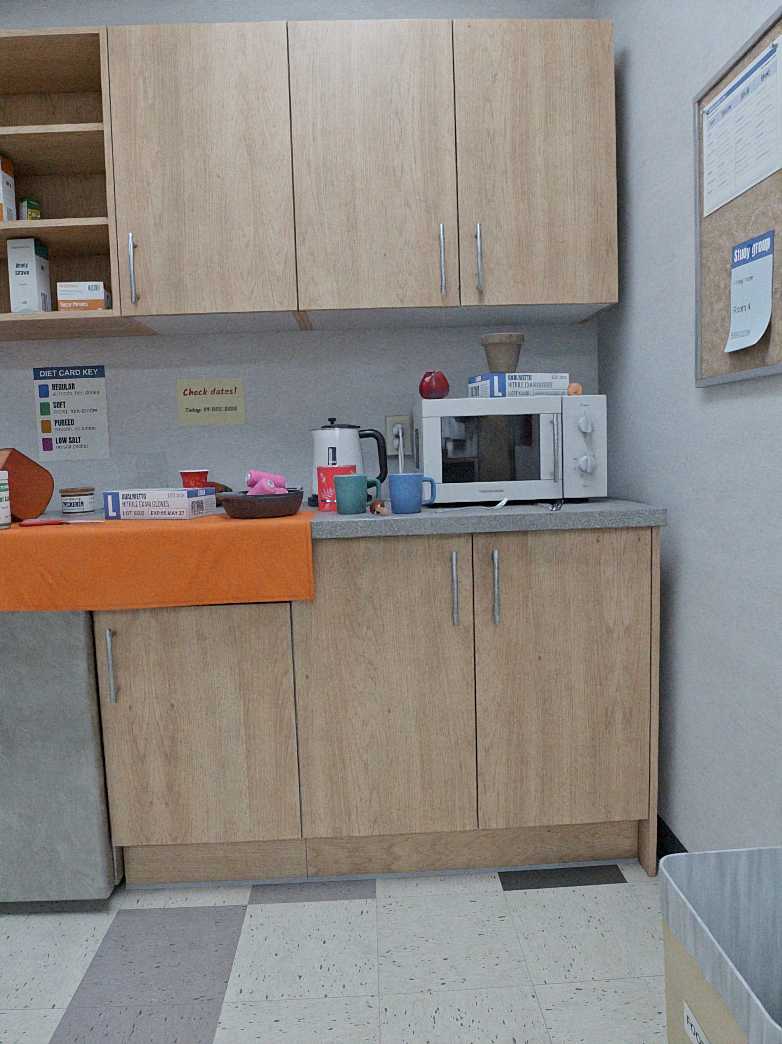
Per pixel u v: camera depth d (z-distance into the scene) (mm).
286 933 1544
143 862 1713
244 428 2132
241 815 1644
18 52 1775
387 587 1607
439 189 1778
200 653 1605
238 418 2126
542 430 1740
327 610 1607
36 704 1561
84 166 1962
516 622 1626
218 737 1624
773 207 1182
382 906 1629
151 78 1726
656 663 1648
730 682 1416
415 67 1748
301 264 1782
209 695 1614
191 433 2127
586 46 1759
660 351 1697
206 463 2137
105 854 1608
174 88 1731
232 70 1732
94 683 1591
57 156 1886
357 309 1812
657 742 1666
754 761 1331
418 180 1774
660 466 1724
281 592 1550
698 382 1472
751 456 1311
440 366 2138
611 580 1626
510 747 1653
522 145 1776
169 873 1718
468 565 1610
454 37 1745
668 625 1709
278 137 1751
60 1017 1312
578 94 1769
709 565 1491
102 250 1991
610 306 1866
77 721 1568
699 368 1470
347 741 1637
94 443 2116
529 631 1629
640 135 1752
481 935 1518
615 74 1897
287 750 1633
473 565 1611
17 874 1596
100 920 1600
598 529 1613
